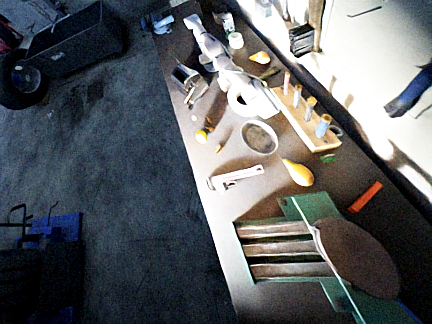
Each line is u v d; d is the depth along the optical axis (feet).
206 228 4.541
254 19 4.166
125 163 6.400
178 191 5.237
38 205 7.013
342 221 1.552
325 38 2.115
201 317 3.816
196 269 4.229
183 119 3.815
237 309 2.206
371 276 1.359
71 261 5.097
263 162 2.858
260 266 2.195
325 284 2.010
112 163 6.617
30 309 3.703
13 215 7.265
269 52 3.792
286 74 2.591
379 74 1.678
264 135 3.011
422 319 1.715
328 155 2.394
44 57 9.397
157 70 8.124
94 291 4.830
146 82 8.022
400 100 1.475
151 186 5.623
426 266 1.845
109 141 7.189
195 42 4.833
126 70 9.020
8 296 3.440
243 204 2.694
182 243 4.585
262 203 2.612
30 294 3.756
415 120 1.560
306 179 2.425
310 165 2.610
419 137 1.597
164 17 5.426
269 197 2.614
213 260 4.189
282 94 3.009
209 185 2.948
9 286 3.493
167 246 4.680
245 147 3.070
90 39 8.785
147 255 4.757
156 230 4.964
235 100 3.415
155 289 4.346
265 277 2.118
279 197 2.536
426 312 1.725
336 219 1.572
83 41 8.845
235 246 2.498
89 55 9.534
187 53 4.747
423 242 1.921
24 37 18.389
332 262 1.464
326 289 1.991
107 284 4.791
